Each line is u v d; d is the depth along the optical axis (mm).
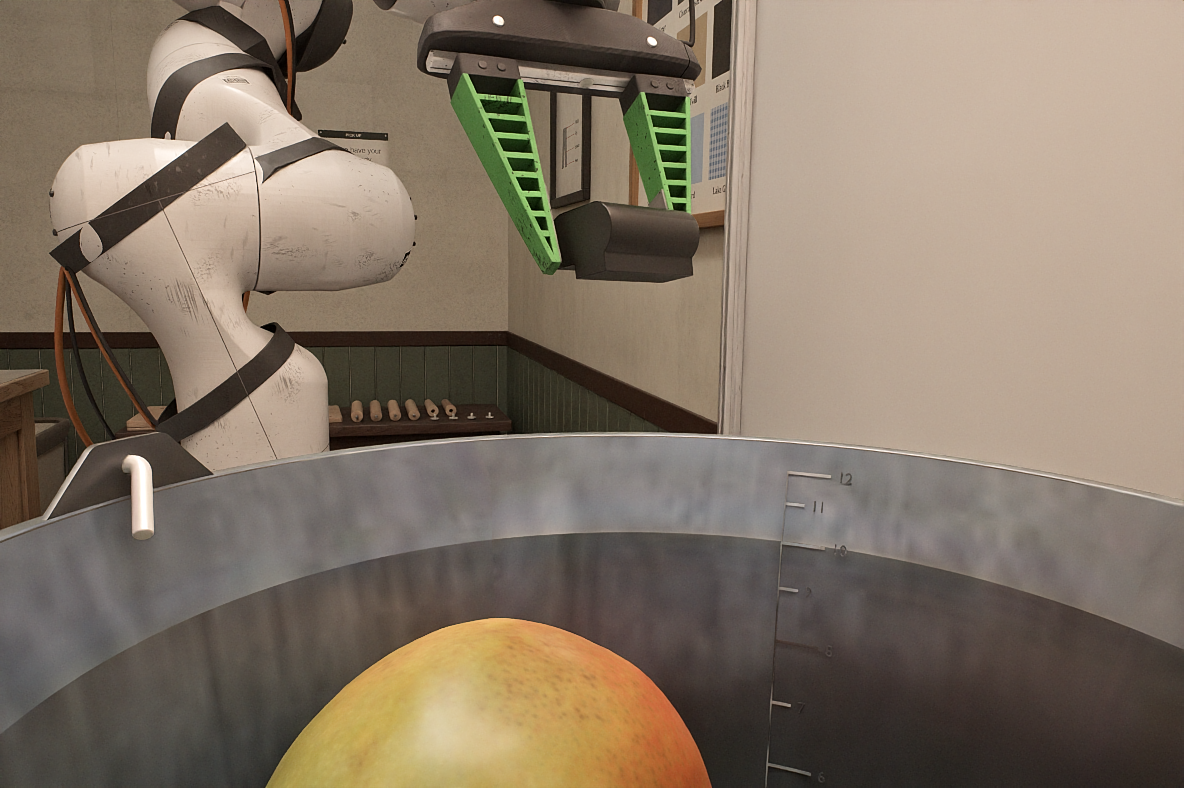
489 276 3086
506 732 219
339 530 300
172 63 774
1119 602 262
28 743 200
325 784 210
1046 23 555
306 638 287
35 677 206
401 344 3037
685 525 340
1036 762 277
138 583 243
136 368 2850
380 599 307
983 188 610
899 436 709
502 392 3148
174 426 675
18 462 2098
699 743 337
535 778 212
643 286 1637
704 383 1358
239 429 670
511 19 443
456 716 219
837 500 328
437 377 3085
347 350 3000
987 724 290
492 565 329
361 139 2921
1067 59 539
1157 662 249
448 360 3087
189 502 264
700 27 1333
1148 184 487
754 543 335
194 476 268
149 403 2873
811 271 837
